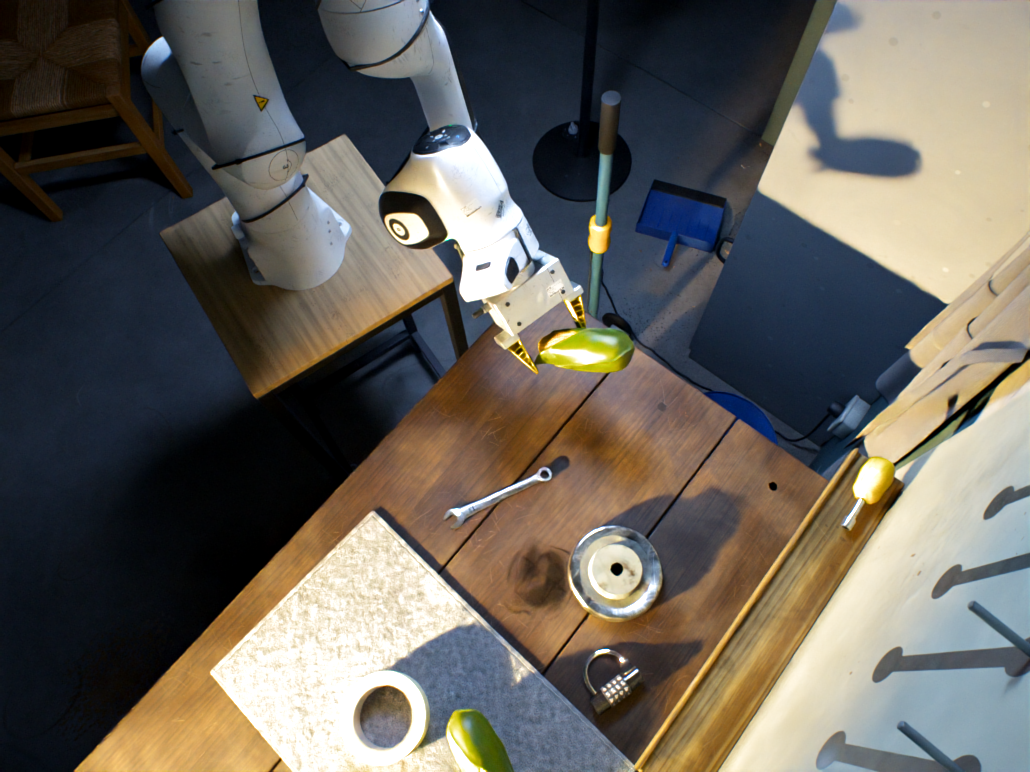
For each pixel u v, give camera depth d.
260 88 0.854
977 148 1.049
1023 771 0.325
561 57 2.579
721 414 1.120
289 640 1.008
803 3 2.642
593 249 1.436
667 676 0.979
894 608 0.605
